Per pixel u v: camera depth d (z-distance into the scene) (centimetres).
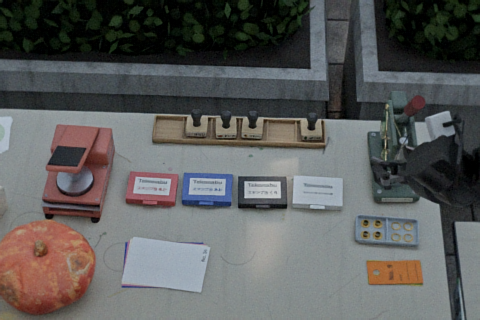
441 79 254.3
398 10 250.7
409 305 185.8
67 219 197.4
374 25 266.3
